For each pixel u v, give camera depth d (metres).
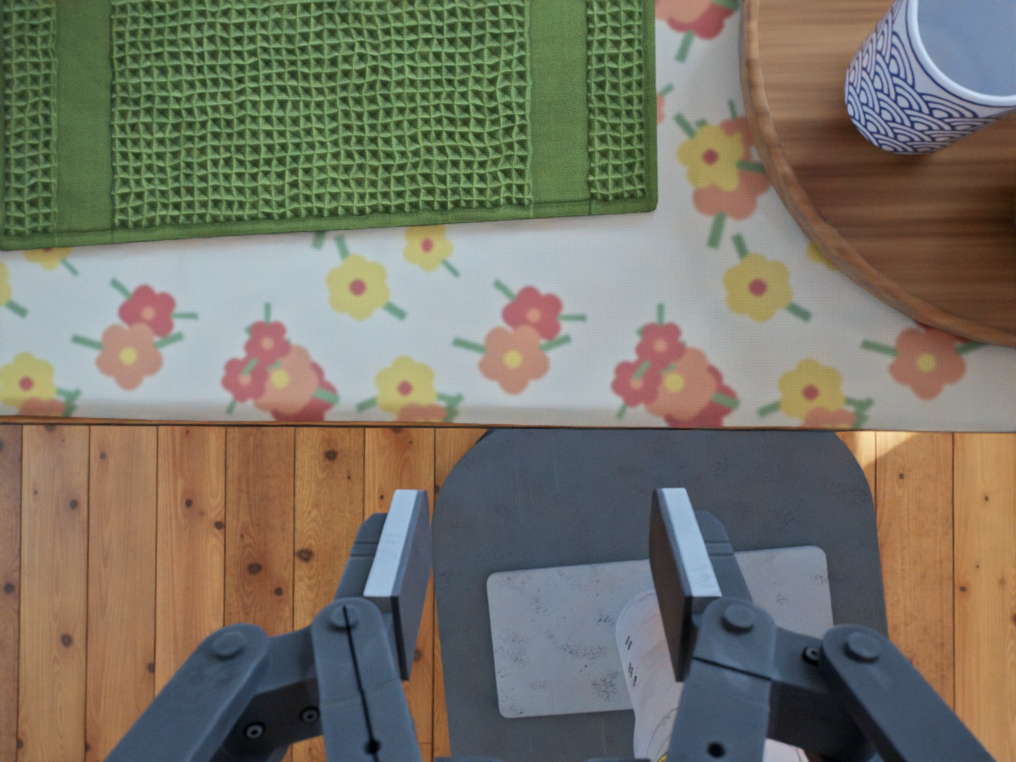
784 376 0.343
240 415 0.358
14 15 0.364
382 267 0.355
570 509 0.750
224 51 0.358
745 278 0.345
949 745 0.100
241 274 0.359
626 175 0.346
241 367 0.358
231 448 1.078
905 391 0.339
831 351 0.342
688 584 0.131
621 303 0.348
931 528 1.017
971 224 0.331
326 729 0.099
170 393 0.360
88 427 1.091
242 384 0.358
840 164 0.334
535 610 0.741
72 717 1.089
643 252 0.348
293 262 0.357
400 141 0.352
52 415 0.364
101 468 1.089
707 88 0.346
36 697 1.092
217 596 1.077
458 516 0.757
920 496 1.018
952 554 1.015
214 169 0.358
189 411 0.360
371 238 0.356
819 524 0.734
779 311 0.343
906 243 0.332
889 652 0.115
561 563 0.750
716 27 0.346
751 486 0.739
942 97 0.262
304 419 0.356
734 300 0.345
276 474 1.073
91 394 0.363
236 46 0.358
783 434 0.737
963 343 0.338
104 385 0.363
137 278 0.362
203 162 0.358
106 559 1.088
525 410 0.350
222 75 0.358
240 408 0.358
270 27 0.357
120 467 1.088
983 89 0.314
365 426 0.370
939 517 1.016
